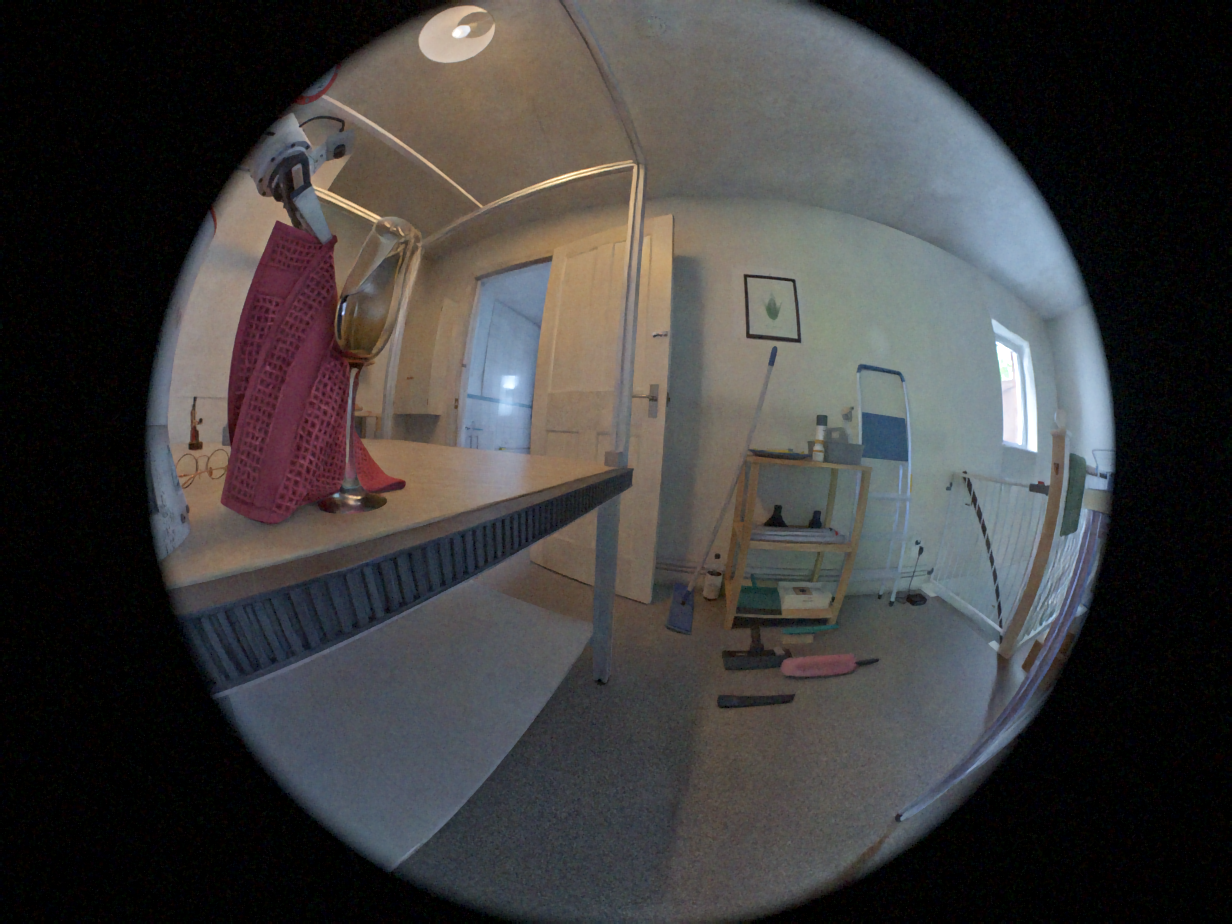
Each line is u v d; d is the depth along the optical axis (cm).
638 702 66.2
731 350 135.2
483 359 294.1
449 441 184.0
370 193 82.8
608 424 132.6
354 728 17.8
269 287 7.1
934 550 103.2
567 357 144.7
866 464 118.3
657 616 116.8
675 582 144.7
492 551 21.9
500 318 308.1
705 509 141.8
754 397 133.4
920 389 105.6
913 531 109.0
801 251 120.3
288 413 11.2
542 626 72.6
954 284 86.2
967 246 63.2
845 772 25.4
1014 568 67.5
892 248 100.8
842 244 112.0
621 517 131.7
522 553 172.1
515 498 29.5
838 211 109.1
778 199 119.1
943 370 98.7
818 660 68.2
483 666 51.1
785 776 31.9
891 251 101.5
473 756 25.7
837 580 122.0
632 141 54.8
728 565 134.1
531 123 74.1
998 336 82.1
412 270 98.0
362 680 30.6
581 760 43.0
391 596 11.9
